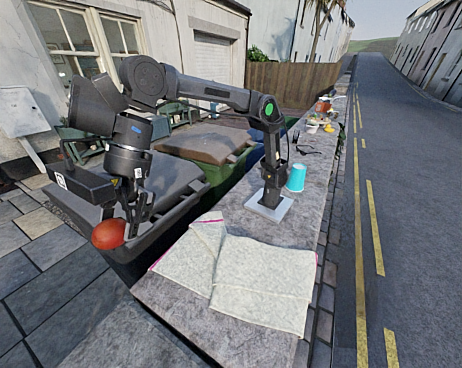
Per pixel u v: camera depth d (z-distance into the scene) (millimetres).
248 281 469
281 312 424
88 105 244
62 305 1286
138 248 671
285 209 703
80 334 1148
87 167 2972
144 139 304
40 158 2749
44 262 1558
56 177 261
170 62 4205
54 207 2150
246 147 1298
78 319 1215
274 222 669
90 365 350
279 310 427
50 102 2664
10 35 2187
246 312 423
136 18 3359
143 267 734
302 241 600
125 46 3385
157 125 3872
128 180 311
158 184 714
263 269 506
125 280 1004
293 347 379
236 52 6470
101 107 254
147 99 275
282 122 474
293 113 6454
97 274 1476
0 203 2195
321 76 6202
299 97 6849
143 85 263
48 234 1812
